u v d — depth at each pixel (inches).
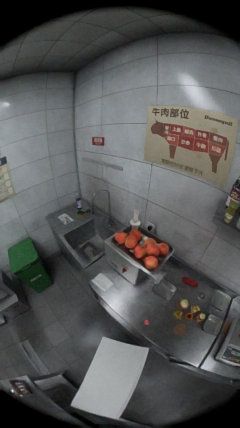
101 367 18.82
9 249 51.44
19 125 33.70
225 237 27.90
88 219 65.02
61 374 21.78
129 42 13.91
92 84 33.35
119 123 36.19
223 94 13.04
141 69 20.46
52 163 55.49
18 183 46.32
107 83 29.68
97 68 27.26
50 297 59.14
